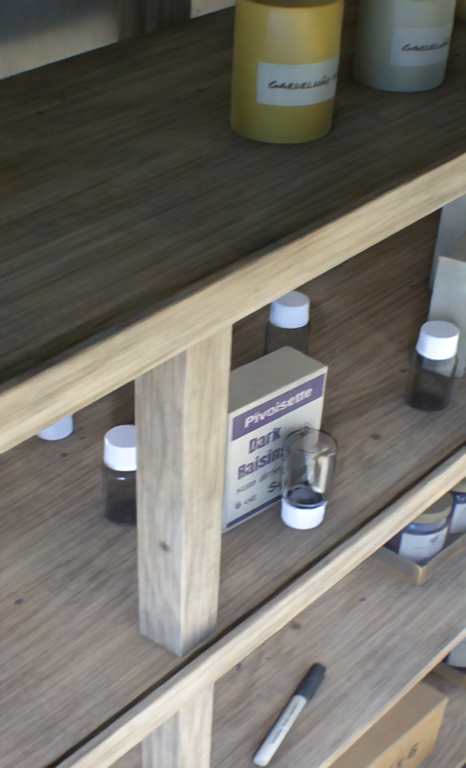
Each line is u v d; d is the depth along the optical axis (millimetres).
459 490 1367
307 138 759
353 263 1280
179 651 821
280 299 1057
